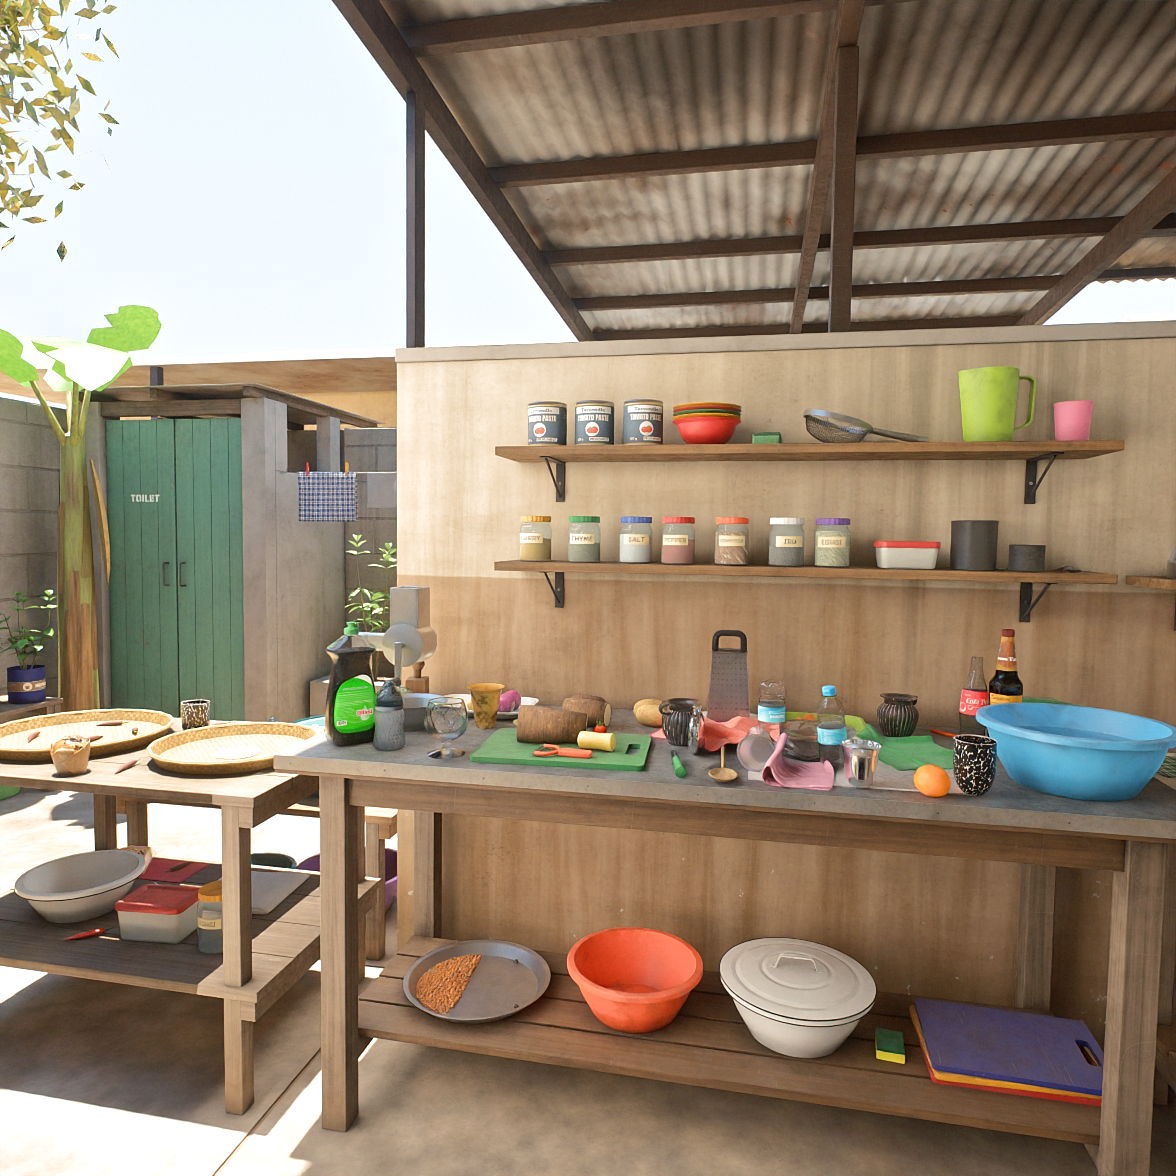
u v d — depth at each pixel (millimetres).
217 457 4575
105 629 4754
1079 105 2542
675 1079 1693
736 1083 1668
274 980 1861
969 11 2133
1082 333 1933
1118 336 1918
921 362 2017
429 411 2285
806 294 3783
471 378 2255
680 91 2525
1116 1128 1463
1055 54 2308
